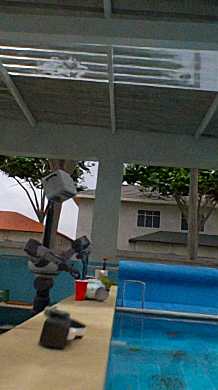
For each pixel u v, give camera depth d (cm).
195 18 290.7
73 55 363.5
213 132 513.1
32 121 526.1
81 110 488.6
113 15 296.8
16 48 359.5
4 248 500.5
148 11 292.3
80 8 295.7
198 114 461.2
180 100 429.4
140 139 533.6
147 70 376.0
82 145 534.1
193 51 332.7
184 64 357.3
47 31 275.7
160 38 271.2
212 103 424.5
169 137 533.0
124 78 394.4
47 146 535.4
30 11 303.1
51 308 85.8
